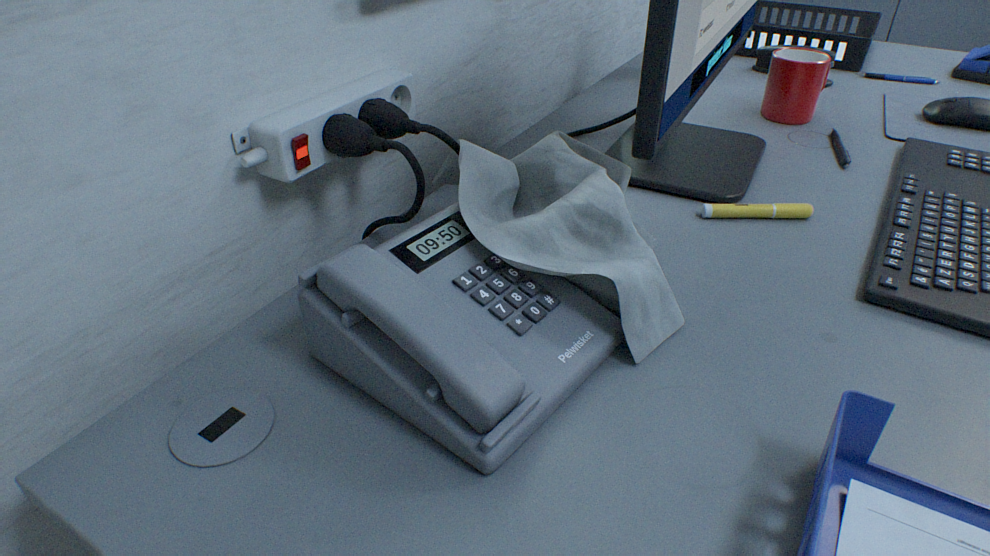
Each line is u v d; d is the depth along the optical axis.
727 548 0.381
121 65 0.470
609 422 0.467
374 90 0.659
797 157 0.856
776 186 0.784
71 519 0.402
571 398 0.488
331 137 0.605
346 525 0.398
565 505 0.408
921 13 2.126
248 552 0.383
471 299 0.515
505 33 0.931
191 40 0.513
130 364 0.551
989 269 0.593
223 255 0.605
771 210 0.707
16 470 0.488
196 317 0.598
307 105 0.617
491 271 0.538
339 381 0.506
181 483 0.425
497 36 0.915
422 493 0.417
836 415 0.394
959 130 0.924
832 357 0.522
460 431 0.427
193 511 0.407
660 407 0.478
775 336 0.546
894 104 1.018
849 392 0.400
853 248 0.662
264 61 0.580
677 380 0.502
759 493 0.413
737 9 0.791
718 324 0.560
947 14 2.089
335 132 0.603
